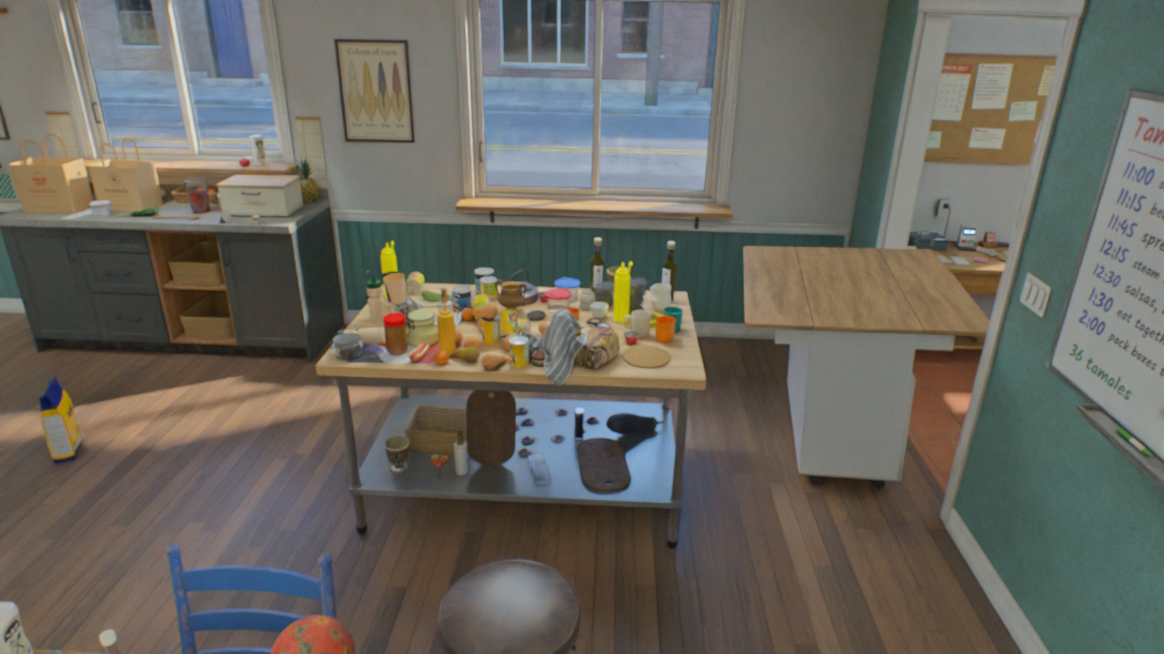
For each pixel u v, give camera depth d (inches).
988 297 193.33
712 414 163.20
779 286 140.72
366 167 187.56
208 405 163.11
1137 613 82.42
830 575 117.53
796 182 183.79
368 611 109.06
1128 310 85.00
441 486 121.61
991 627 107.97
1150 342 81.32
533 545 122.99
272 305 177.25
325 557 69.05
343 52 176.54
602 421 141.31
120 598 110.37
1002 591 109.78
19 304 207.53
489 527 127.00
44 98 184.42
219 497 133.23
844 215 186.51
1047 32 167.29
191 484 136.61
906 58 155.01
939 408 167.15
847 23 168.68
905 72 155.33
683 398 110.98
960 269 167.02
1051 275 101.20
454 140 183.75
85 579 113.81
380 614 108.57
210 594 111.52
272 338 180.71
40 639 102.96
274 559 118.79
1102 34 91.86
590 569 117.99
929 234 181.25
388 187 189.37
